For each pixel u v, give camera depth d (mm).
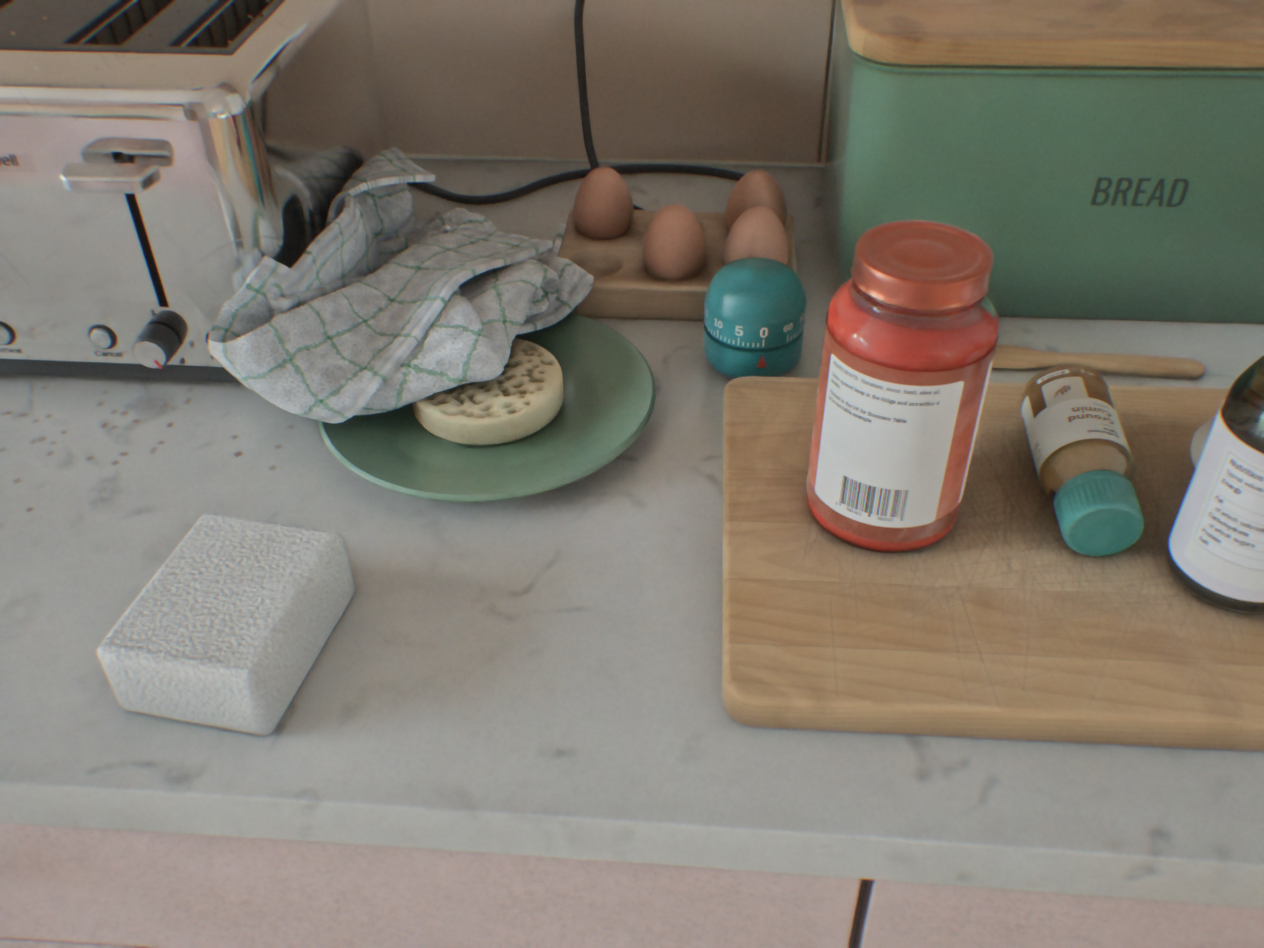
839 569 568
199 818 507
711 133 958
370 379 659
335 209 732
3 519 637
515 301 703
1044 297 767
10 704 536
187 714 519
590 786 496
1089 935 544
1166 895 481
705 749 510
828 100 932
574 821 485
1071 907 531
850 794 491
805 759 505
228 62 634
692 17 901
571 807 488
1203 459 525
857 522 564
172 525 631
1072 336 762
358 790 497
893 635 534
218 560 547
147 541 621
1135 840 473
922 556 574
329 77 745
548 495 645
